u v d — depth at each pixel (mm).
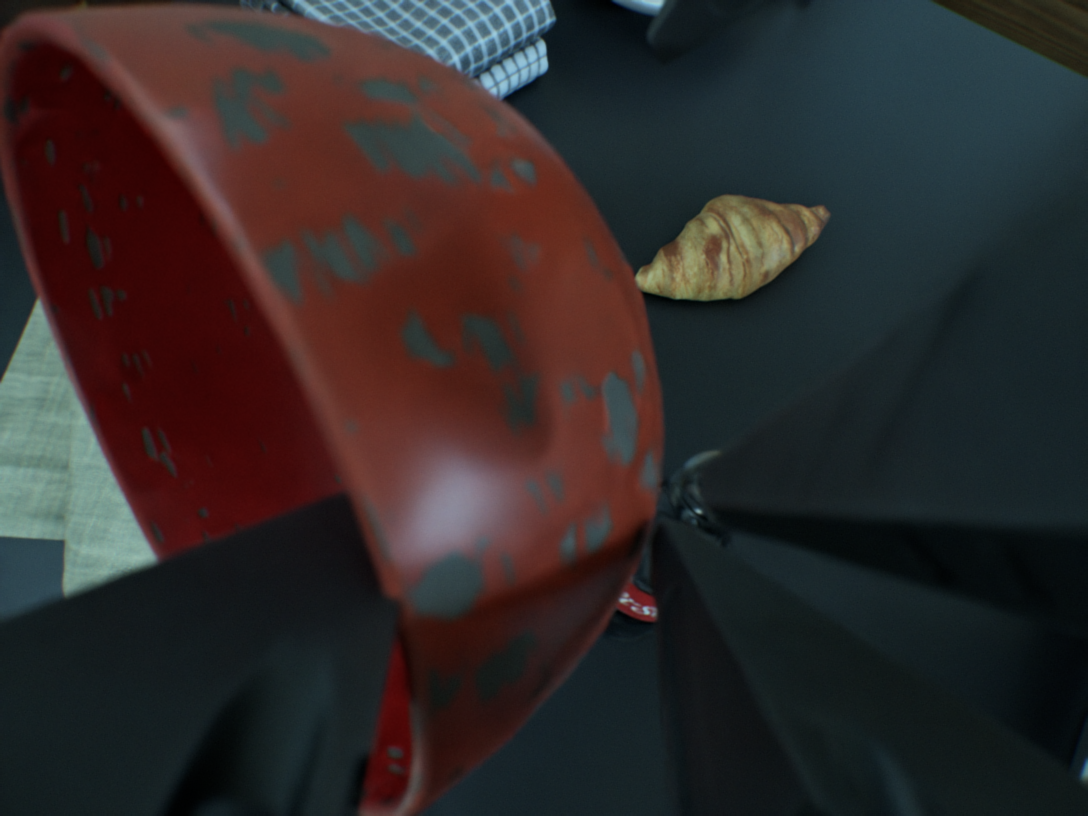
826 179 502
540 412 77
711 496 65
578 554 85
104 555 347
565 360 80
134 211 136
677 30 127
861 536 53
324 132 70
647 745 338
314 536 74
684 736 81
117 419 152
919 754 62
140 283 146
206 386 163
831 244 478
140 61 68
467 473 70
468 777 326
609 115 510
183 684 50
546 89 516
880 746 62
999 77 564
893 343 52
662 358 429
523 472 75
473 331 72
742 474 62
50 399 384
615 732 340
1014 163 525
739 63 545
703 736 75
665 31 127
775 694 66
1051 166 527
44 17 76
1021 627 378
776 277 462
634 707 345
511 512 74
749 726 66
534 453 76
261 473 169
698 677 79
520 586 77
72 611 55
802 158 509
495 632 76
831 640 78
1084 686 368
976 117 543
